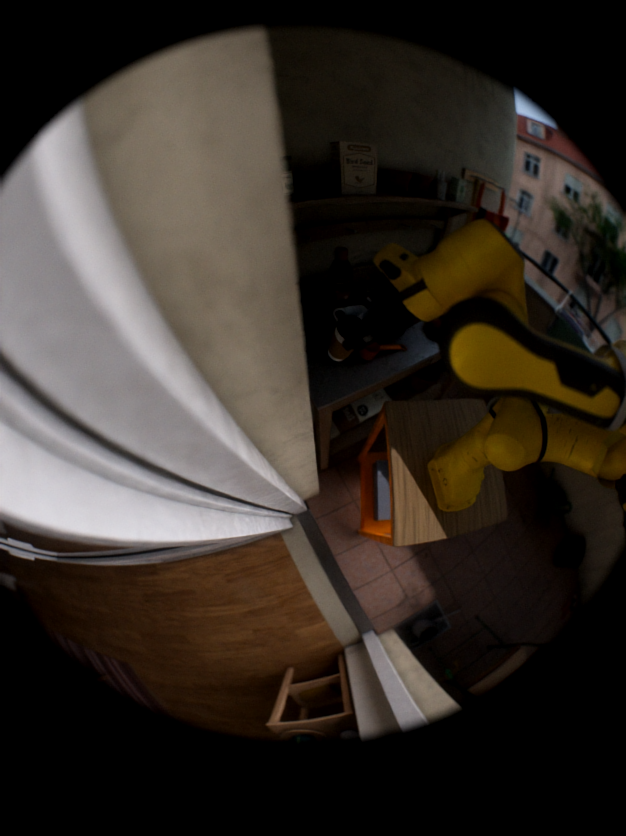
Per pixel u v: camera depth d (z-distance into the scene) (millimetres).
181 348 159
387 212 676
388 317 333
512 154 390
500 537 872
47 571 613
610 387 62
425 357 660
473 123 291
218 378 210
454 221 783
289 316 190
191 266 122
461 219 780
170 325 146
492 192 645
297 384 274
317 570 982
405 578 885
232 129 63
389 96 256
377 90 237
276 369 237
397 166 515
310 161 454
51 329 53
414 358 660
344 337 438
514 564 713
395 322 332
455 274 210
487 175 550
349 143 347
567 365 100
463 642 439
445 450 562
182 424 142
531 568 626
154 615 726
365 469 1158
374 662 403
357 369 653
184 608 805
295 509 887
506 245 144
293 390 280
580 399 94
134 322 88
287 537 1106
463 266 196
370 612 789
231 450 201
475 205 692
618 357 55
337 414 1196
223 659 582
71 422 152
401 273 267
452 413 687
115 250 74
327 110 309
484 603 621
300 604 862
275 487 389
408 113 315
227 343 184
